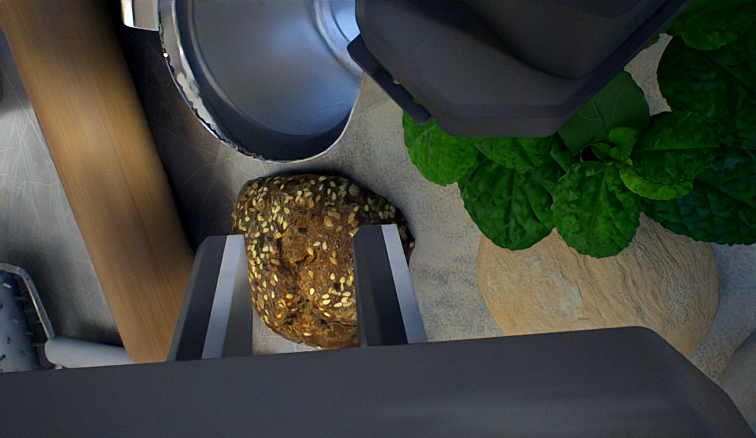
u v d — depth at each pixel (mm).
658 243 325
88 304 610
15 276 627
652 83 340
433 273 434
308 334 449
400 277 143
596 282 333
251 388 97
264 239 436
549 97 147
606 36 121
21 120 570
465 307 431
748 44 218
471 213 263
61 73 448
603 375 97
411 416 92
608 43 127
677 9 148
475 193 261
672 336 333
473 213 263
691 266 327
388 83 169
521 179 253
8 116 577
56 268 615
